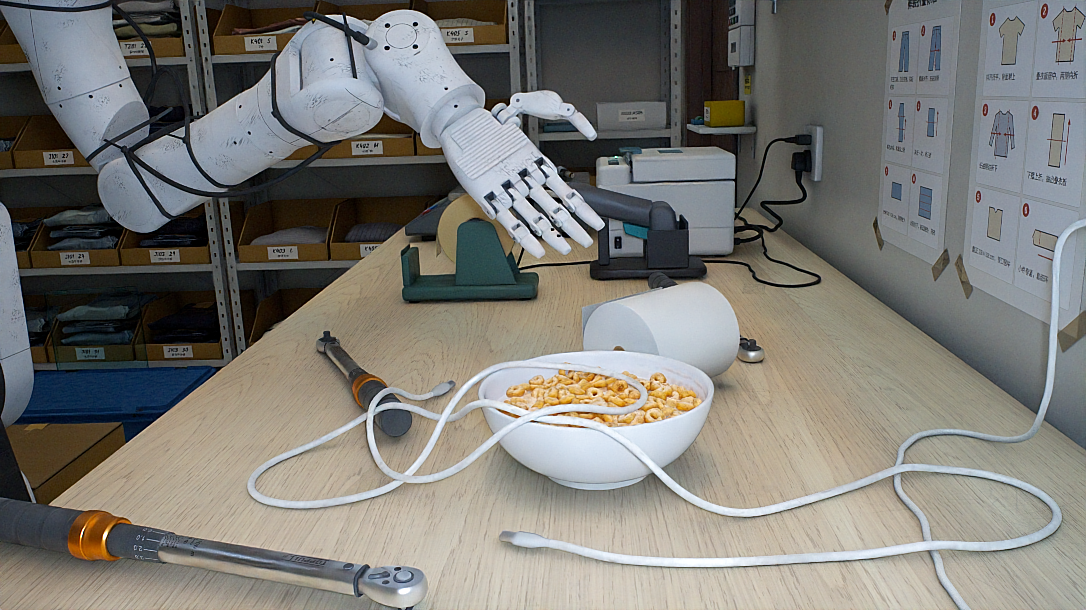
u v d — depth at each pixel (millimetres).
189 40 3281
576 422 537
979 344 837
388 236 3488
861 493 575
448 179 3811
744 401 748
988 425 679
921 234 974
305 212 3844
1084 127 650
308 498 596
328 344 908
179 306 3972
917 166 981
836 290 1127
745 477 605
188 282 3973
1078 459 614
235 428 728
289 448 682
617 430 536
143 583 498
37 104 3811
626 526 543
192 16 3280
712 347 747
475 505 578
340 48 852
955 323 891
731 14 1964
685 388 641
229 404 786
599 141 3744
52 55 921
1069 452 625
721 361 764
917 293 992
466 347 935
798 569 489
